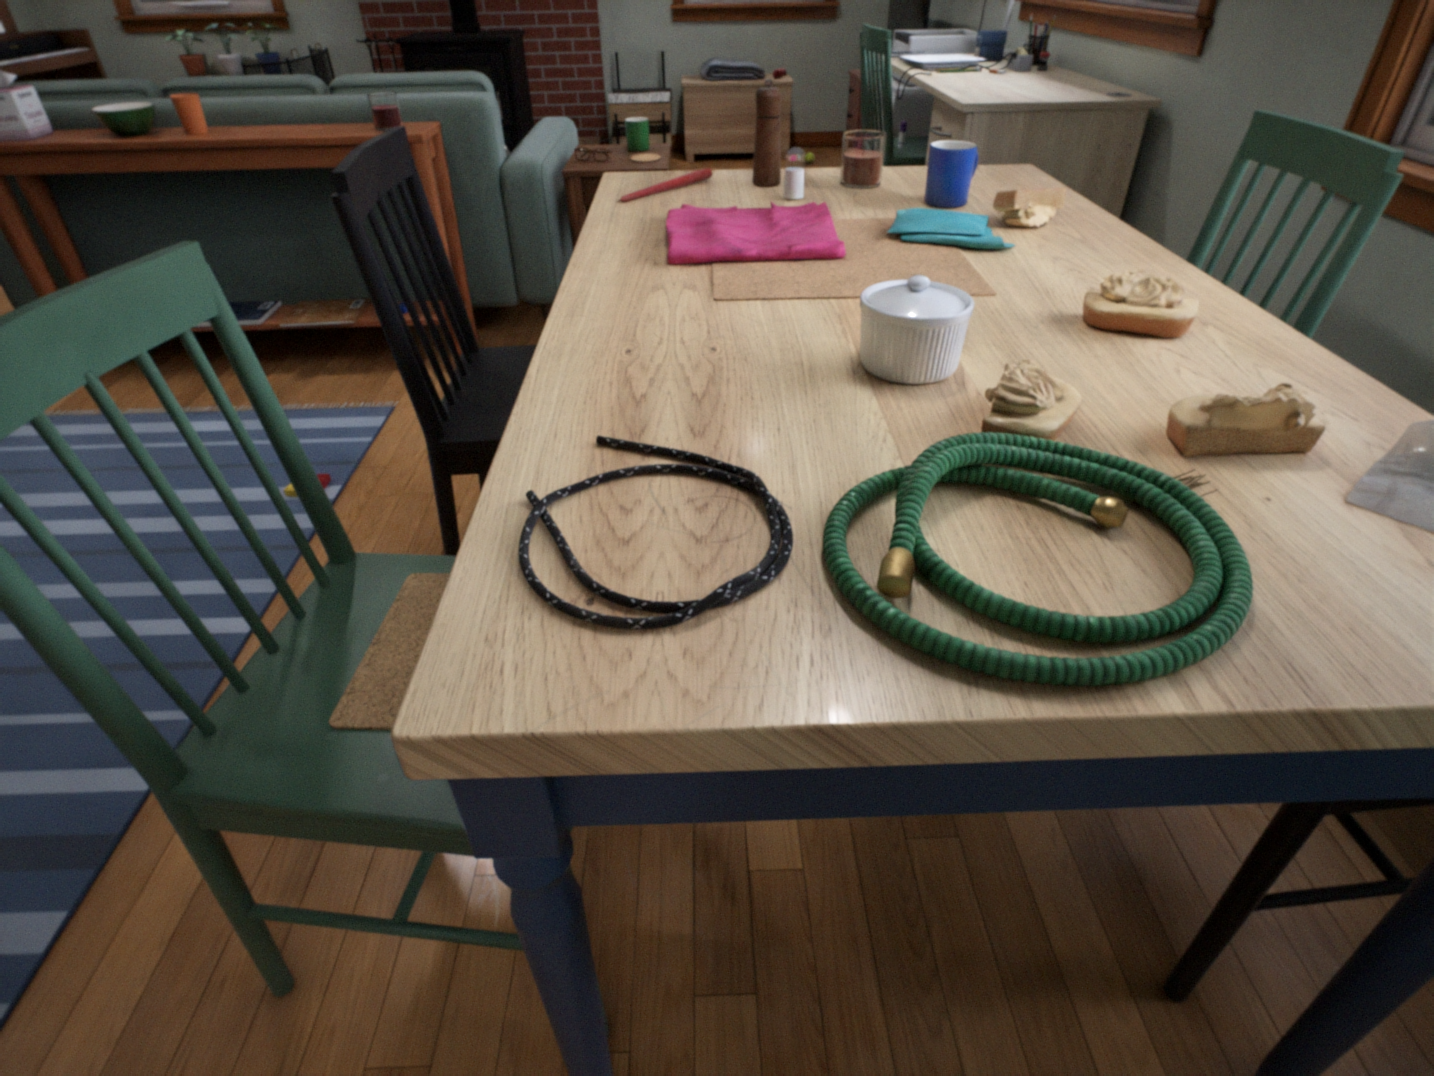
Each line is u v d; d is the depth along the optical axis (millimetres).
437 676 513
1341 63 1803
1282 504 657
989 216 1365
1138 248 1213
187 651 1606
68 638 699
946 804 591
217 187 2515
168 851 1253
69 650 701
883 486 663
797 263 1163
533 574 583
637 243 1263
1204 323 972
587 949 709
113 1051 1023
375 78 2476
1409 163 1655
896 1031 1033
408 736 474
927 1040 1024
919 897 1179
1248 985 1073
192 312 862
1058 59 3197
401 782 804
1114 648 526
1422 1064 993
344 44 5178
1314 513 647
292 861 1237
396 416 2426
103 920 1164
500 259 2675
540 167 2529
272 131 2312
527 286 2724
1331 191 1280
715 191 1529
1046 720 480
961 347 841
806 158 5150
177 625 1670
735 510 660
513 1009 1060
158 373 825
